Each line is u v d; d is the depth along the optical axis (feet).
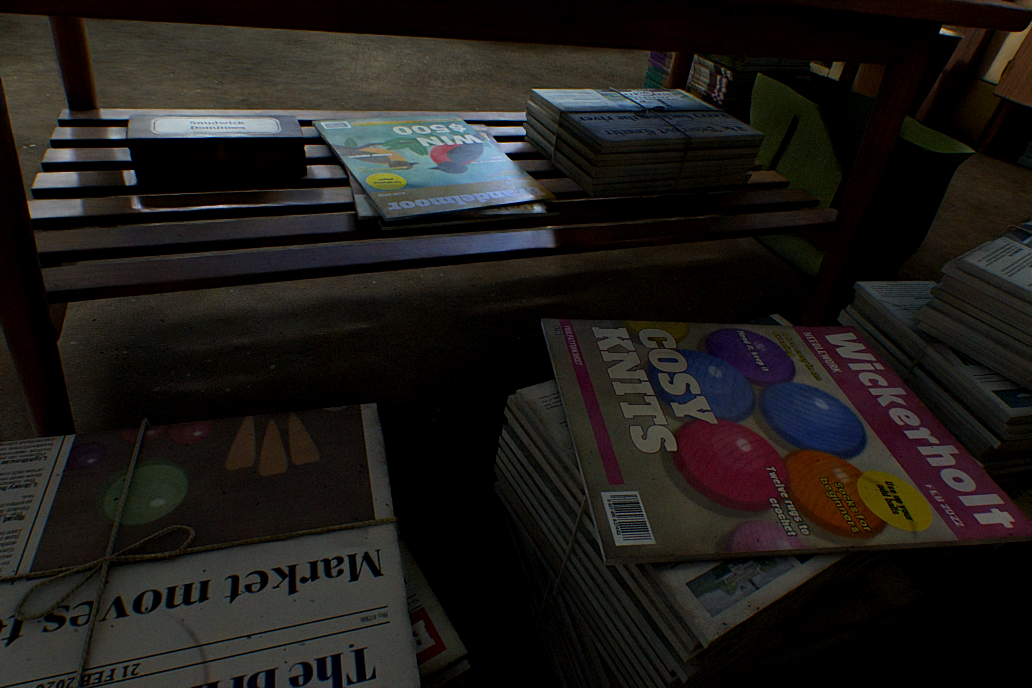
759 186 2.944
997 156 6.194
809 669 1.621
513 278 3.022
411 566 1.284
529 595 1.667
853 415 1.428
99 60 4.570
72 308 2.381
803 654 1.455
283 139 2.167
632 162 2.483
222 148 2.099
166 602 0.939
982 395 1.619
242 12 1.347
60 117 2.365
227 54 5.124
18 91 3.914
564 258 3.253
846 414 1.427
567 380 1.374
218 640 0.908
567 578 1.298
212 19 1.333
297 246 2.963
